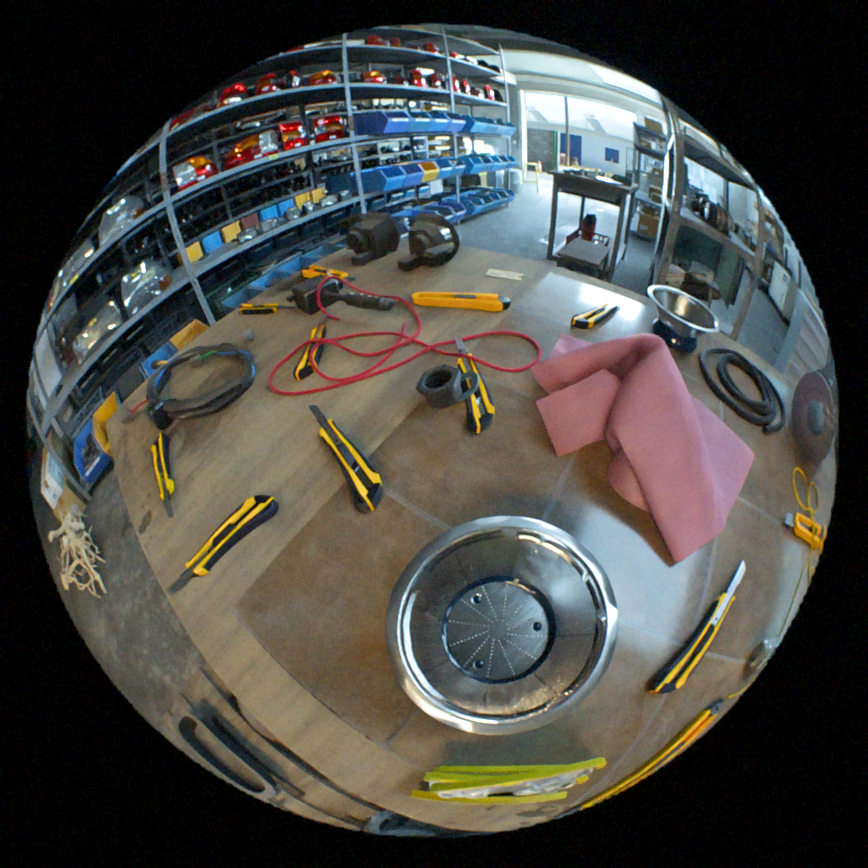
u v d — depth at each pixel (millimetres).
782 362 1310
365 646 210
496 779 110
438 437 337
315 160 5921
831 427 153
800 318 919
